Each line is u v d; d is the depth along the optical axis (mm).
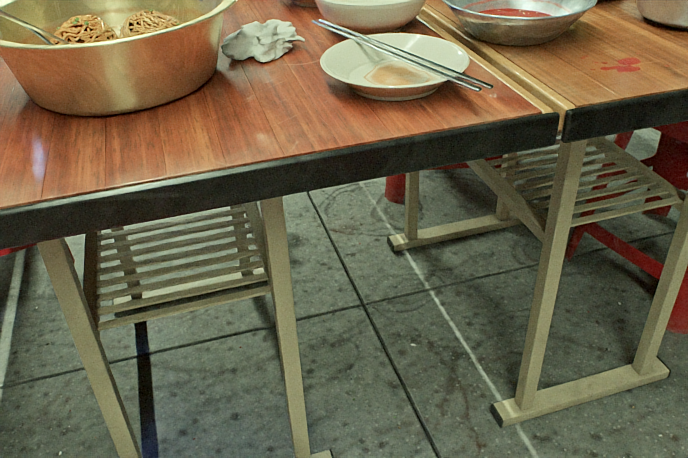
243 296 861
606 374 1210
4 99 572
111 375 847
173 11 643
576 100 525
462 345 1322
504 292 1450
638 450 1101
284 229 782
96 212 437
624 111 525
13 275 1565
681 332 1322
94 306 857
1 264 1603
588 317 1374
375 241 1626
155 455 1130
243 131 500
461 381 1244
